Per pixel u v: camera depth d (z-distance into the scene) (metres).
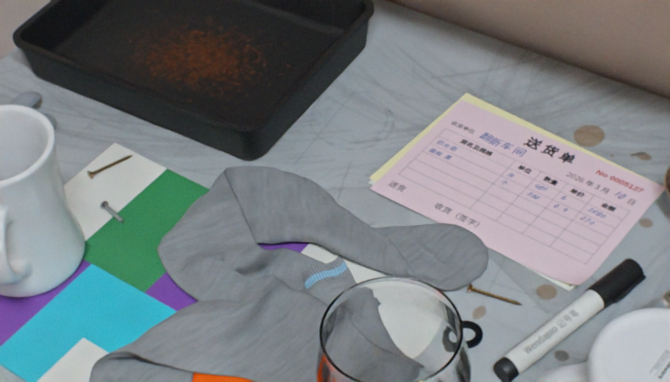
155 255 1.016
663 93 1.128
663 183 1.035
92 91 1.144
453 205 1.029
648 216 1.010
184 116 1.087
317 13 1.197
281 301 0.966
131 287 0.994
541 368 0.915
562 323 0.921
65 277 0.995
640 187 1.028
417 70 1.155
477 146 1.075
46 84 1.179
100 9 1.240
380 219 1.029
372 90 1.140
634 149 1.064
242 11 1.229
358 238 1.003
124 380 0.928
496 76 1.142
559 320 0.922
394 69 1.159
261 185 1.054
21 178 0.913
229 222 1.022
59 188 0.965
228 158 1.092
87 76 1.130
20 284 0.980
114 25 1.228
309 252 1.006
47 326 0.972
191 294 0.978
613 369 0.764
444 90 1.133
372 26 1.205
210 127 1.076
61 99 1.163
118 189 1.071
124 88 1.101
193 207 1.032
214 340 0.934
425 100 1.126
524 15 1.165
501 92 1.126
